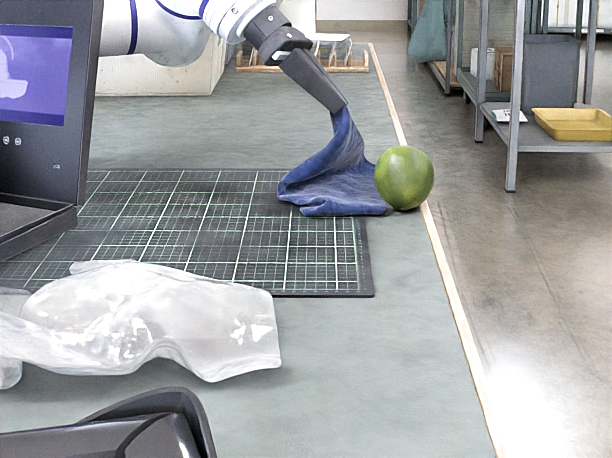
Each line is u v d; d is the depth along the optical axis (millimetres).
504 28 5957
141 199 1225
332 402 741
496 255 3377
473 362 804
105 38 1264
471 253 3397
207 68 1848
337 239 1082
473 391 756
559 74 4506
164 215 1164
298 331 862
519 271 3233
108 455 188
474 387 762
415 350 825
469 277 3185
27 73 1157
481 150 4761
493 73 5423
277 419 717
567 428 2273
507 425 2291
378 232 1113
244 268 999
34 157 1154
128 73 1854
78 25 1123
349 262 1014
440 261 1026
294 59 1188
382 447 680
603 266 3272
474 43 5986
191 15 1266
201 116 1695
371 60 2264
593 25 4707
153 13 1276
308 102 1806
